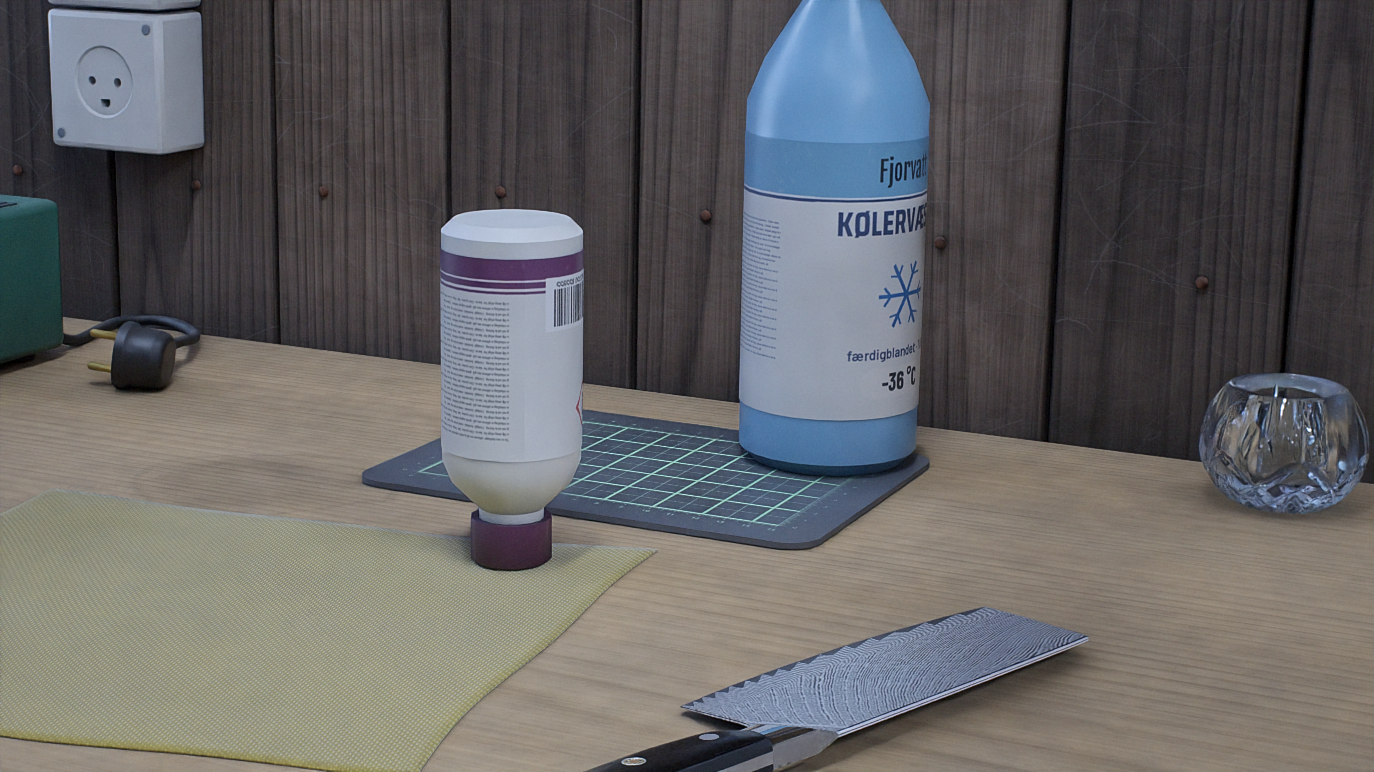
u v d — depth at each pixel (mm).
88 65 1435
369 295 1434
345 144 1420
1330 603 1000
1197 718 867
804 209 1133
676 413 1301
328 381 1360
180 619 951
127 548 1042
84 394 1319
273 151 1447
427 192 1402
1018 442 1253
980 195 1259
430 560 1032
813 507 1114
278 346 1447
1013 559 1052
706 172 1323
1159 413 1241
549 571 1020
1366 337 1188
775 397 1161
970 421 1287
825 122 1122
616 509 1104
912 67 1145
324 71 1416
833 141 1123
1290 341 1205
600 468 1174
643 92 1330
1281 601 1001
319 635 936
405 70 1392
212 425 1257
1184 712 873
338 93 1415
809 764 818
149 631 937
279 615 958
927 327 1287
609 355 1372
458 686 882
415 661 909
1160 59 1205
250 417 1275
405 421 1273
